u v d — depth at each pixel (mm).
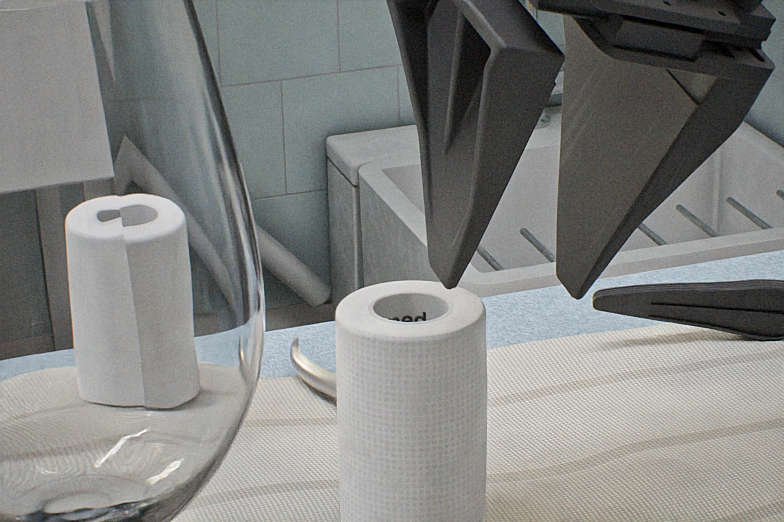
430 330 613
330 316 2768
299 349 758
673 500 671
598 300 763
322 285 2683
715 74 584
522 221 2631
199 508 675
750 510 666
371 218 2510
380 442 622
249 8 2572
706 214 2713
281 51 2605
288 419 729
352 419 626
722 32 576
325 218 2707
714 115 595
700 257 2299
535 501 674
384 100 2673
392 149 2602
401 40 597
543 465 696
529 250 2648
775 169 2548
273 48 2600
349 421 628
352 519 639
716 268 843
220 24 2567
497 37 547
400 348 609
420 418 617
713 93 589
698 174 2688
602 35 565
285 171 2665
